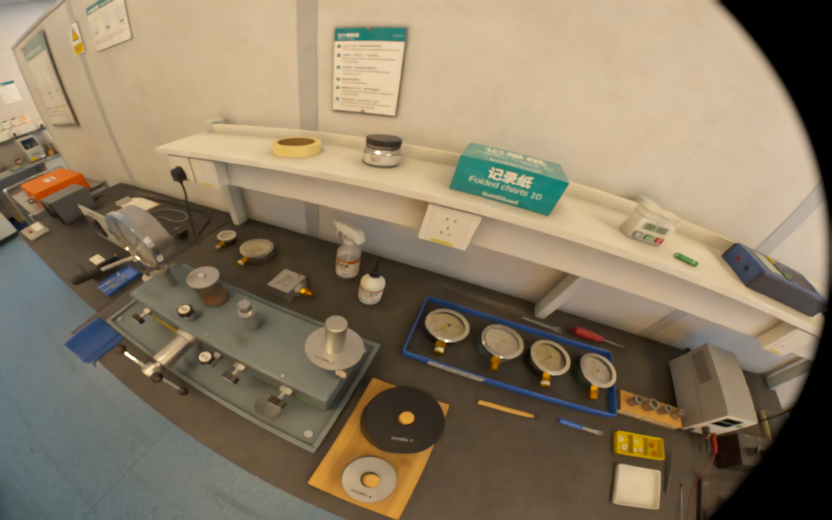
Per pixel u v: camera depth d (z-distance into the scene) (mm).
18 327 1385
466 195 395
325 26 442
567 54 306
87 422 991
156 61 669
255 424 459
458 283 779
